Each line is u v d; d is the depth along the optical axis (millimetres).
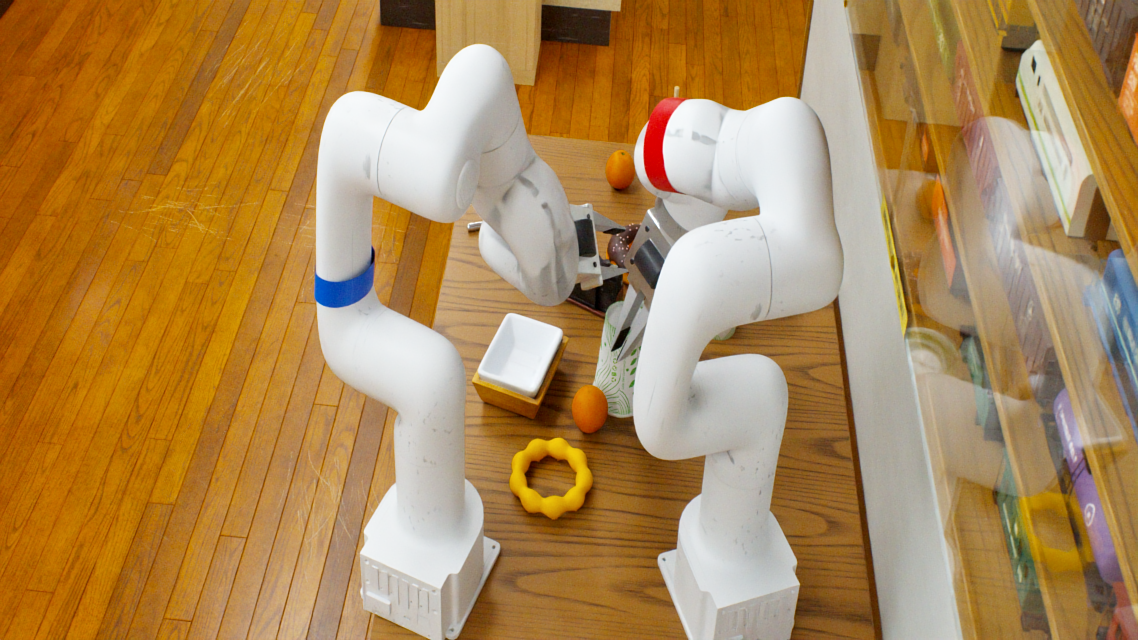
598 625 1473
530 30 3705
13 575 2476
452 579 1419
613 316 1679
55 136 3500
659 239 1476
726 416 1321
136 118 3578
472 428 1682
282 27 3960
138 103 3631
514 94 1305
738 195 1267
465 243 1952
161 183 3374
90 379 2857
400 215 3326
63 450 2706
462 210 1262
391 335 1352
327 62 3830
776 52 3995
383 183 1256
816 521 1598
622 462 1652
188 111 3614
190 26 3938
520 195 1355
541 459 1649
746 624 1430
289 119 3610
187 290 3082
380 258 3200
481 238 1476
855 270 1819
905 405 1468
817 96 2273
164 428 2764
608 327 1664
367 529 1452
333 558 2541
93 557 2515
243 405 2823
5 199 3295
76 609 2429
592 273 1595
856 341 1780
